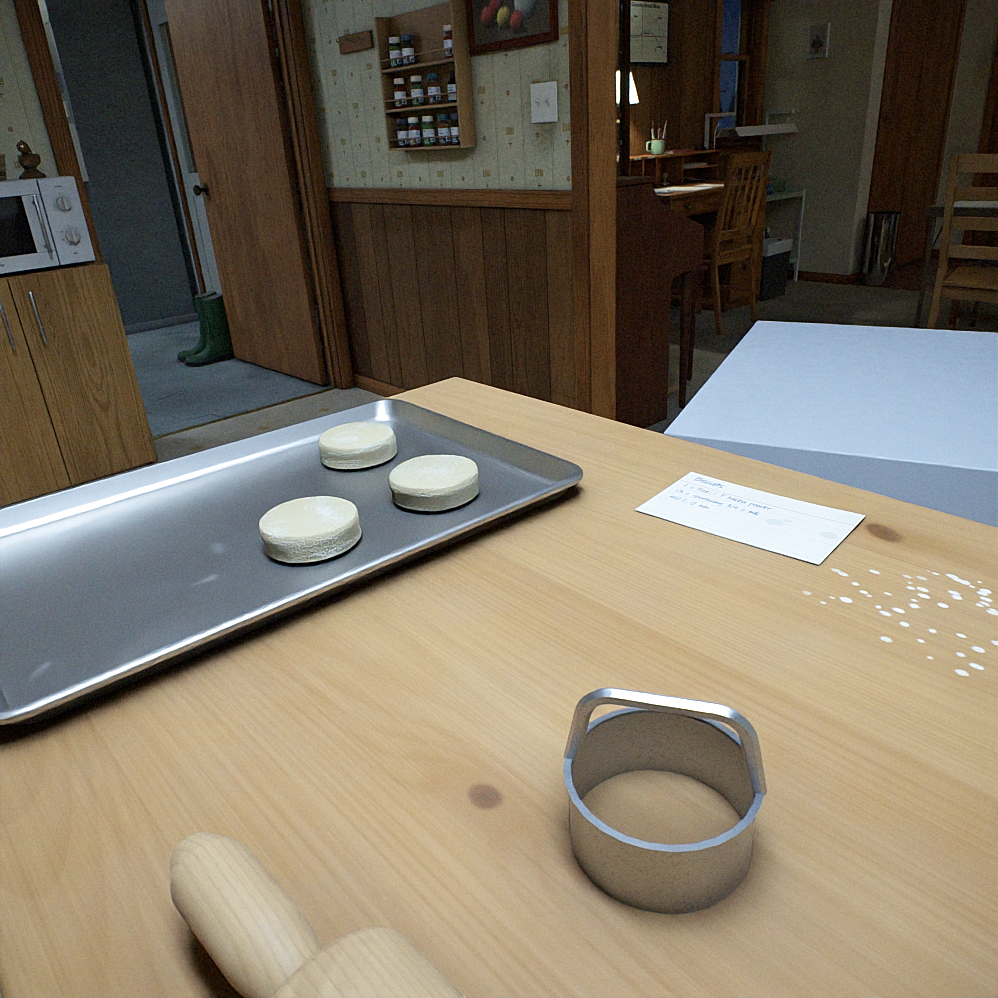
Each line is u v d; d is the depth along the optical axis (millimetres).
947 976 236
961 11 5580
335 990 187
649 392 3113
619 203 2695
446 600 447
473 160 2789
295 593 428
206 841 250
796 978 239
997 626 394
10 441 2578
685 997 236
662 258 2935
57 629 439
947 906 257
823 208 5496
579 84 2326
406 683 381
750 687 363
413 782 322
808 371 884
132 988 248
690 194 4344
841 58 5088
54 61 4793
